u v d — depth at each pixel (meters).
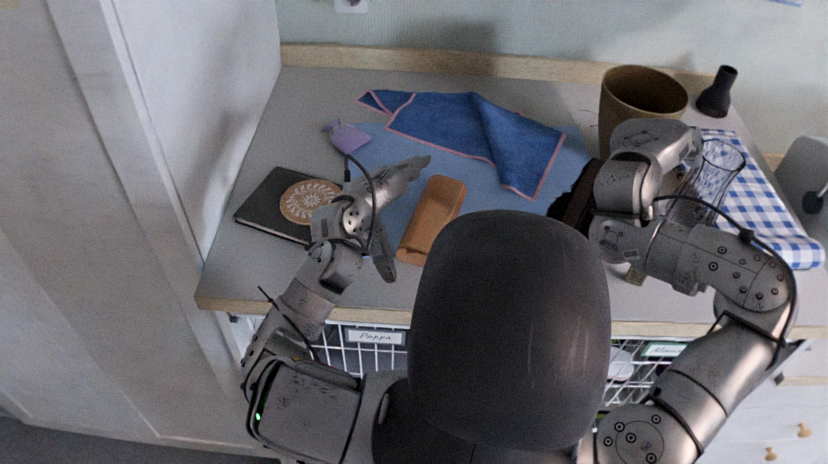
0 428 1.463
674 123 0.574
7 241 0.769
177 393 1.129
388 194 0.698
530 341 0.247
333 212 0.634
